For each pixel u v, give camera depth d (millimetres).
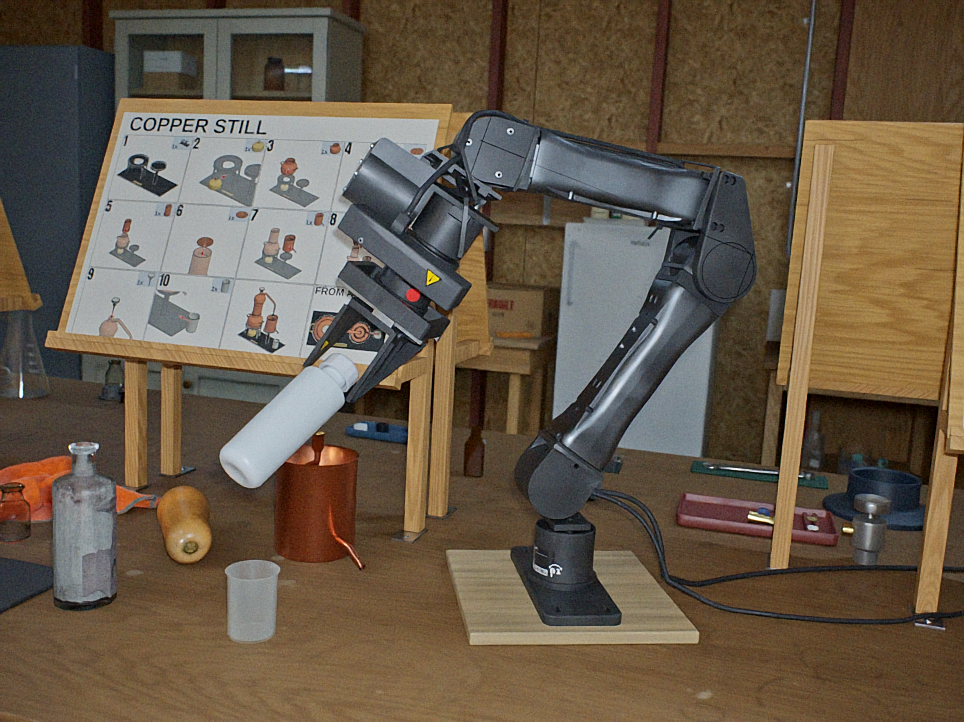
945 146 983
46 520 1103
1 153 3661
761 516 1228
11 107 3620
